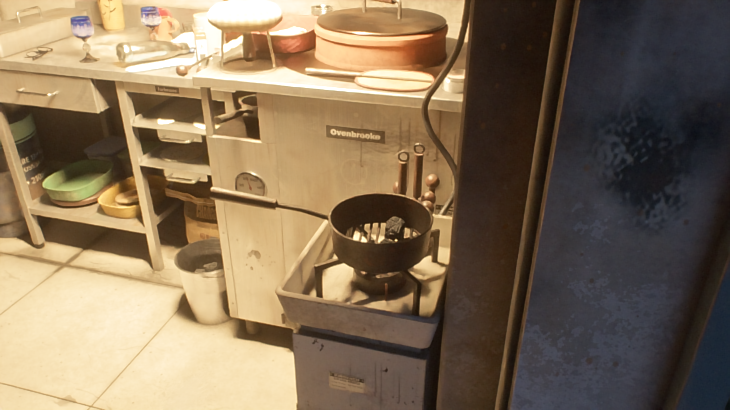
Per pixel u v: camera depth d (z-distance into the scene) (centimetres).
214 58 190.4
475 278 90.7
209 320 209.4
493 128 78.9
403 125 149.5
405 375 105.6
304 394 115.5
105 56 213.3
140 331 207.5
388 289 111.3
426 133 148.7
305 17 198.2
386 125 150.8
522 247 75.6
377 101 147.1
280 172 166.5
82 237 261.7
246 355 197.2
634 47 56.8
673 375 72.3
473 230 86.9
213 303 205.0
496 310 92.4
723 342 64.1
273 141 162.4
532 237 74.5
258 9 153.2
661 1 54.3
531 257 76.3
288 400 180.2
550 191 65.9
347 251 104.7
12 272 238.3
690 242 64.1
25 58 210.6
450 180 152.9
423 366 103.4
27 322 211.5
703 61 55.7
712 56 55.2
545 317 73.8
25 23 221.2
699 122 58.2
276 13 156.5
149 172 268.6
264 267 184.7
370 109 150.0
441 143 135.6
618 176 62.9
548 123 67.2
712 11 53.6
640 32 56.0
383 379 107.6
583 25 57.1
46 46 225.7
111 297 224.3
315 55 177.9
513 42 73.1
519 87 75.5
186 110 219.4
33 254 249.7
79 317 214.0
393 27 161.9
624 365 73.8
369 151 155.6
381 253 102.2
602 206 65.0
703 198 61.5
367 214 118.8
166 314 215.6
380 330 100.1
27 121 248.3
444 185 154.0
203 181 232.7
